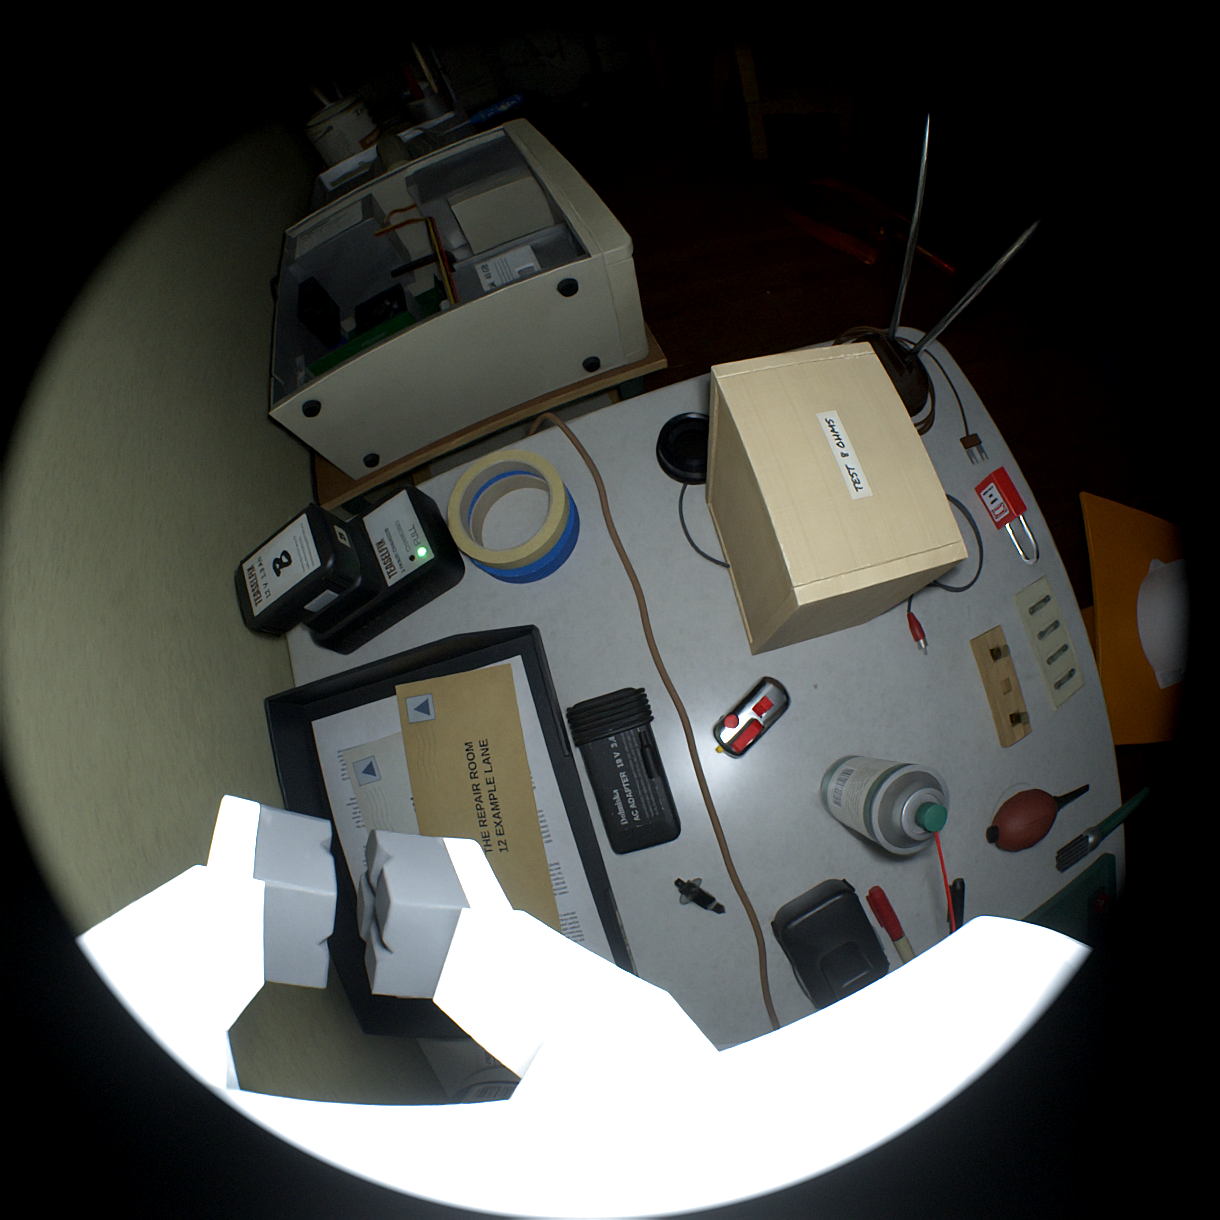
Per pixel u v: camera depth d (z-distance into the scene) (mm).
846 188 1306
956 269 1146
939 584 387
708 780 399
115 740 259
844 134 1306
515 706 426
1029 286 1161
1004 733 345
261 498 547
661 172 1490
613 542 446
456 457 980
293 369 521
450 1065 376
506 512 472
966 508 394
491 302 439
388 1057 361
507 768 417
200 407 451
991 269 216
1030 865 323
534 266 496
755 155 1425
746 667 411
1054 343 1110
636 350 572
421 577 425
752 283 1317
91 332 272
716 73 1195
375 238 566
